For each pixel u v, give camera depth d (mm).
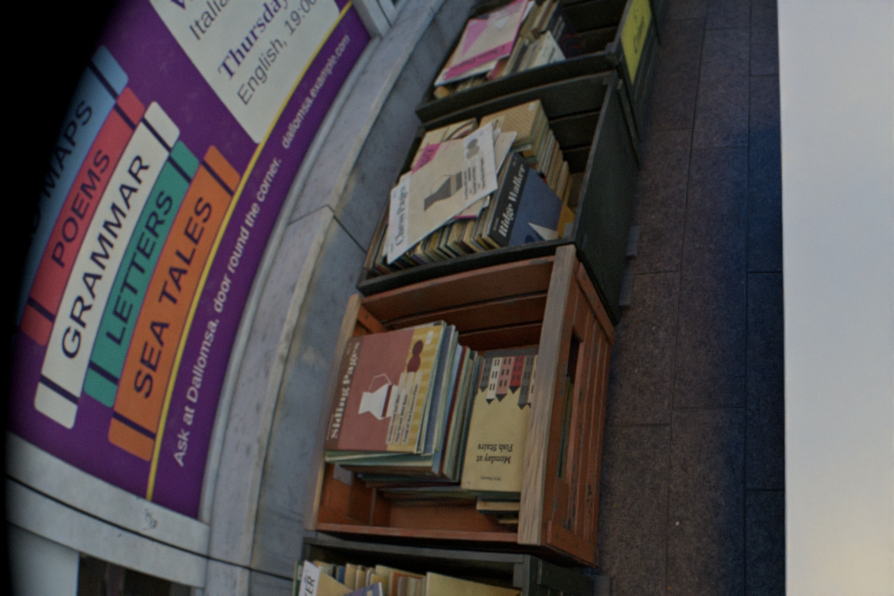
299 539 974
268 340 881
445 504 964
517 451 755
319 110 1037
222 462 803
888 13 634
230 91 630
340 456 715
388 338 755
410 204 827
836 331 491
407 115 1286
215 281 753
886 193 534
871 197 533
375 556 760
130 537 471
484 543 722
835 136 558
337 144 1057
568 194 1156
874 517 447
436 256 845
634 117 1072
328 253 1036
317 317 1025
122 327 436
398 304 855
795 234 521
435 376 753
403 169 913
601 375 987
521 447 756
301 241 959
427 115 936
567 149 1112
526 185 915
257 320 905
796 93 581
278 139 887
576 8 1115
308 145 1030
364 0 1041
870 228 522
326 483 758
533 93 933
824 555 440
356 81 1154
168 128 446
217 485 788
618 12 1151
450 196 820
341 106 1113
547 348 753
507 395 780
